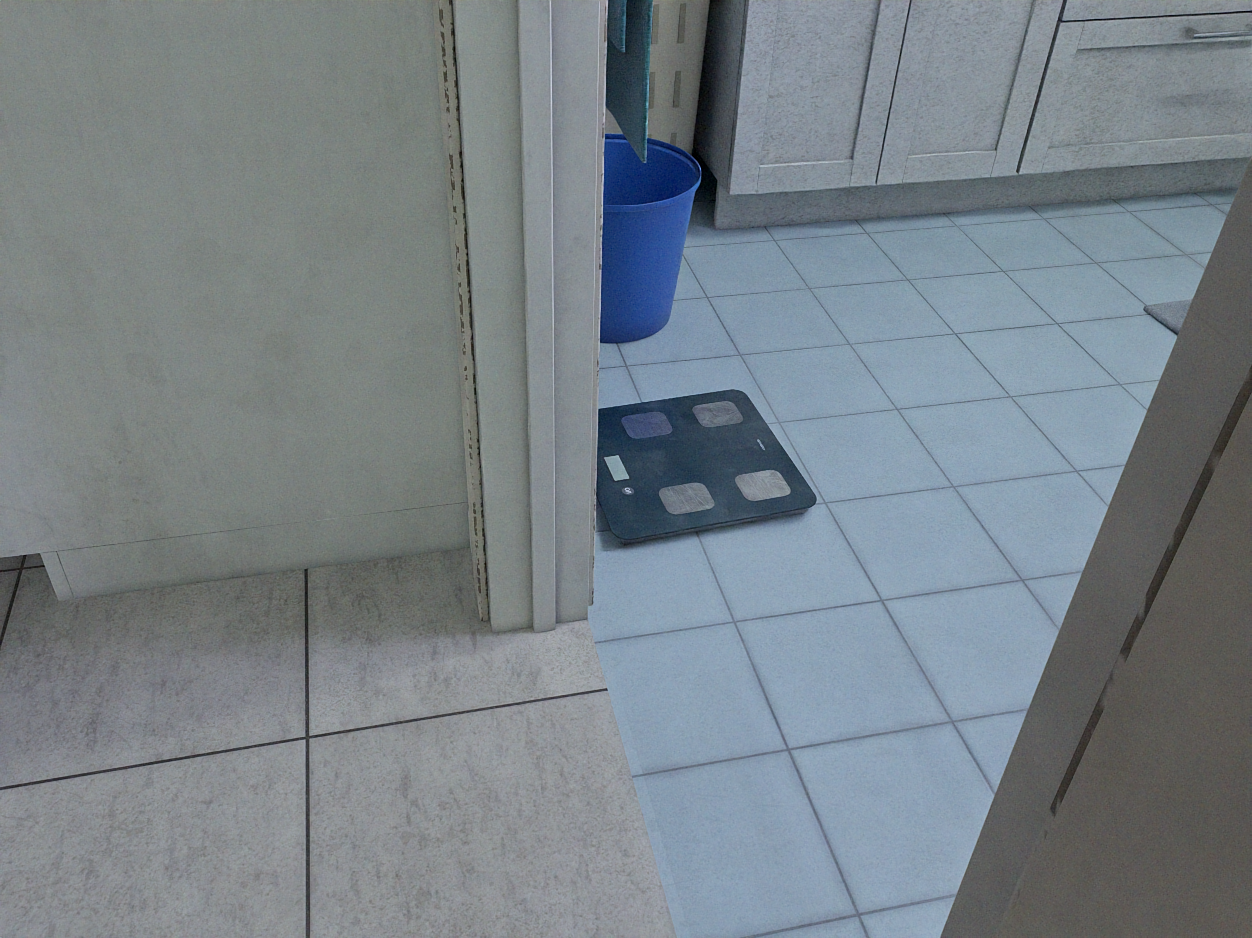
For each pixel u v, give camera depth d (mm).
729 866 1128
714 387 1812
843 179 2192
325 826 1147
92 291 1152
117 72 1031
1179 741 119
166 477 1308
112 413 1242
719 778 1211
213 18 1022
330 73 1074
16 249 1109
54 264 1126
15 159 1058
